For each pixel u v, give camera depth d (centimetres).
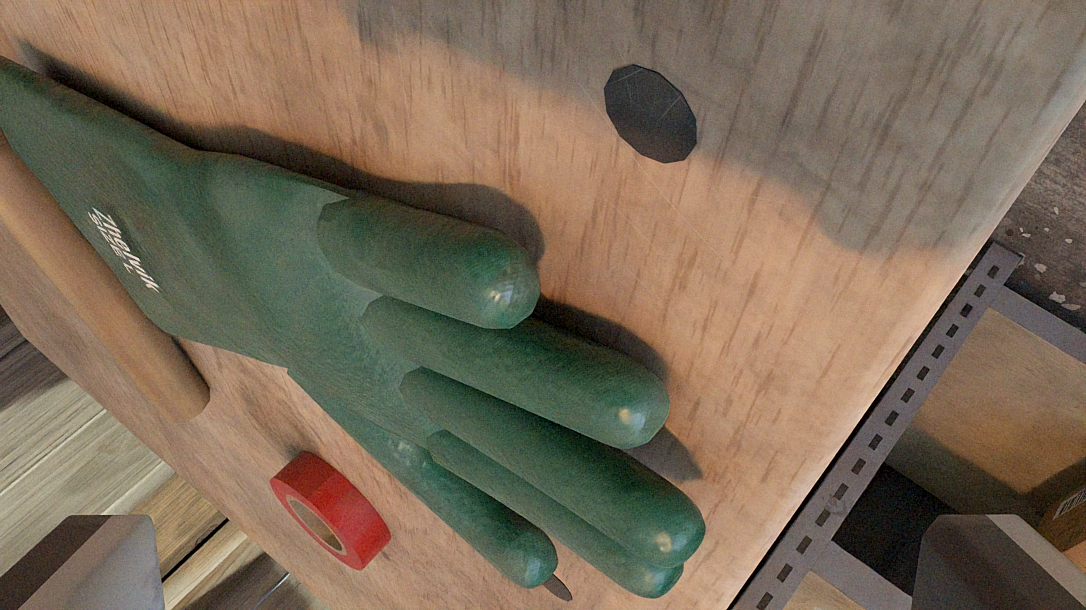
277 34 23.0
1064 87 11.8
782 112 14.8
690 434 22.8
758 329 18.6
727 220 17.1
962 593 8.5
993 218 13.8
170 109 30.3
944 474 146.1
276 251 25.8
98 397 82.7
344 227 23.4
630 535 22.0
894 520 158.7
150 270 35.6
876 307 16.2
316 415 42.5
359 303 25.4
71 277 43.1
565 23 16.5
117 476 130.0
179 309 36.5
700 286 18.9
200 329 37.1
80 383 84.2
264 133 27.1
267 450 53.5
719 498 24.0
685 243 18.3
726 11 14.2
